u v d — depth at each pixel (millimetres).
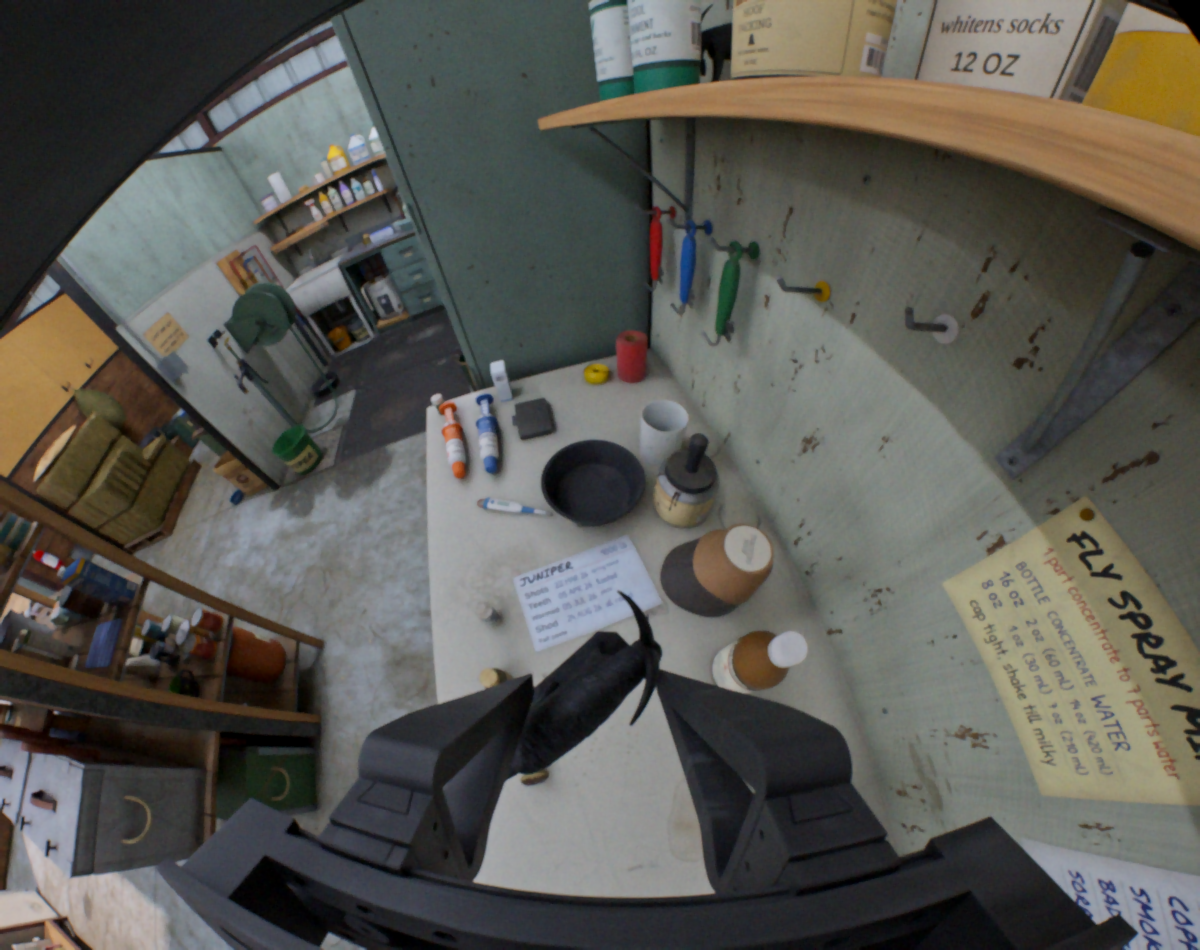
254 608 1805
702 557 409
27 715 819
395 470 2085
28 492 1618
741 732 57
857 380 254
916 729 218
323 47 1317
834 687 346
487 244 572
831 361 281
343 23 219
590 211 532
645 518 556
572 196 506
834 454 318
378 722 1319
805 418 353
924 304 155
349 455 2286
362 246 2628
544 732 116
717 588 389
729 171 290
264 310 1932
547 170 462
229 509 2413
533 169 459
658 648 125
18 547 449
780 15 60
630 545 536
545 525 595
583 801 367
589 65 311
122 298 1099
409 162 420
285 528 2088
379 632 1545
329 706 1397
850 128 58
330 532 1956
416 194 470
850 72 65
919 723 215
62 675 459
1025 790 93
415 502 1906
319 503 2118
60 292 1797
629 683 118
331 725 1346
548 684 176
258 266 2274
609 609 493
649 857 309
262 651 1270
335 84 1566
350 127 1895
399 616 1566
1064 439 82
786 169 216
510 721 110
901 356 194
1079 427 71
